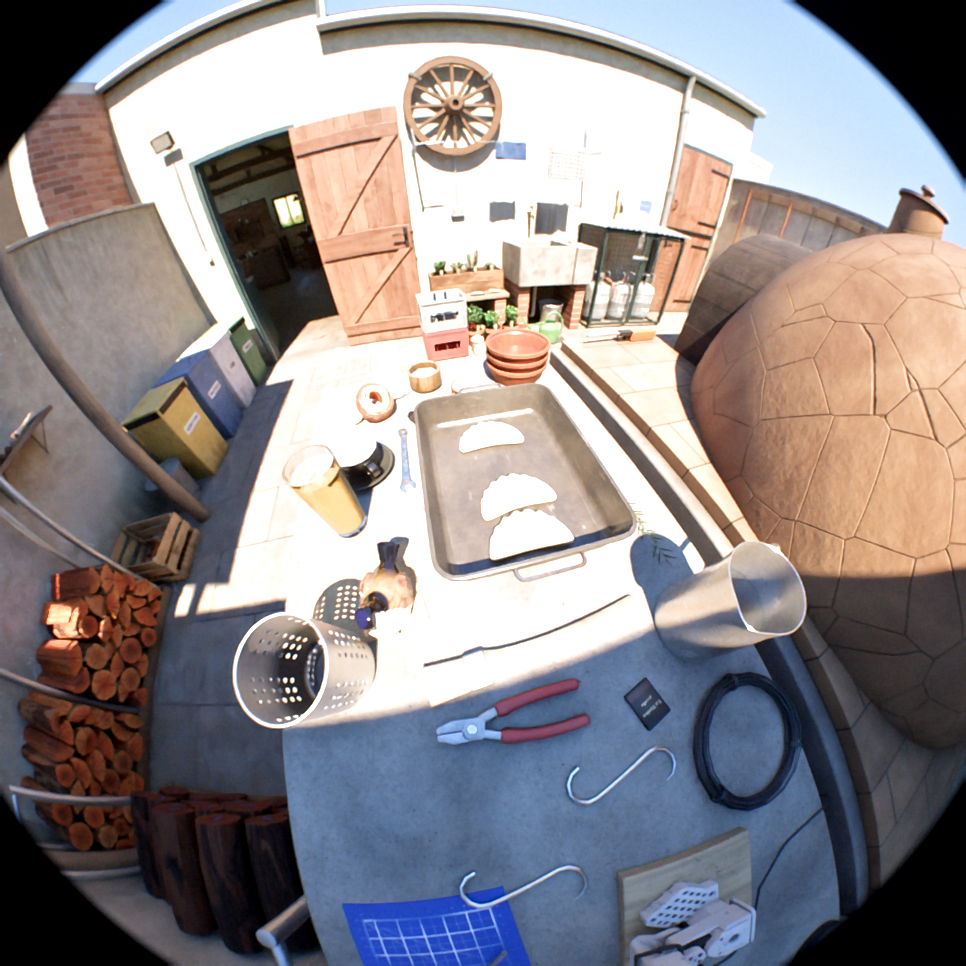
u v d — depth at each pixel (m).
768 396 0.347
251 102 0.995
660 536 0.410
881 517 0.185
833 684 0.209
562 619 0.343
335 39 0.814
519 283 2.374
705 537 0.413
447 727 0.261
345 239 2.041
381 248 2.157
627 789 0.215
